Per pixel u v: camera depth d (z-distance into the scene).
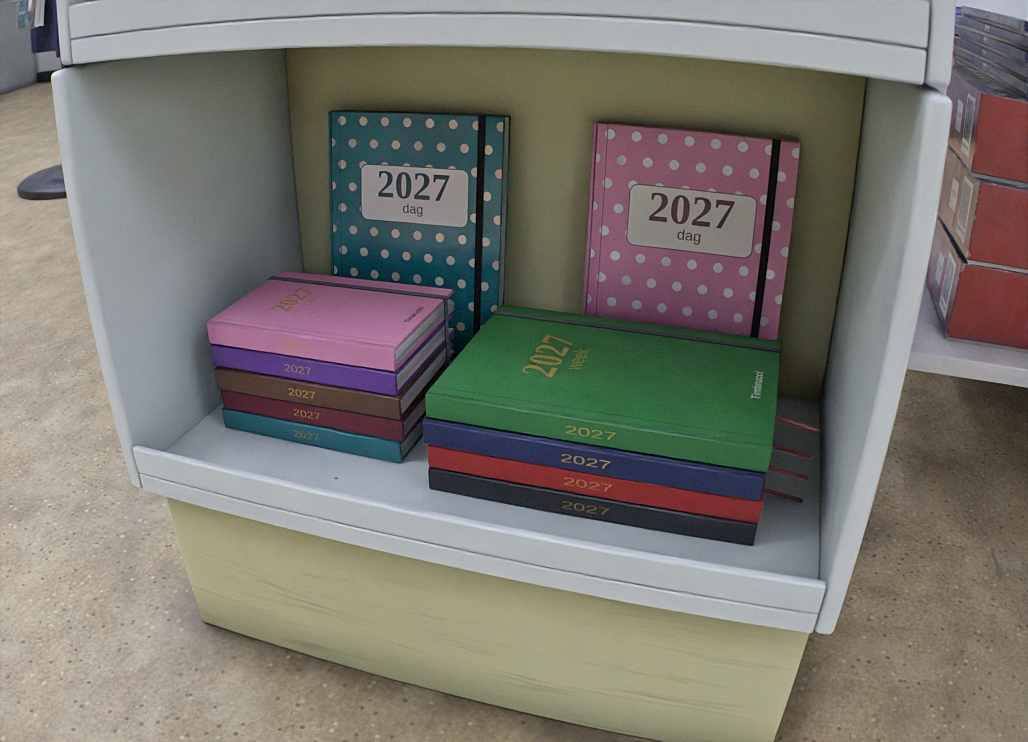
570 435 0.501
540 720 0.580
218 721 0.569
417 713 0.586
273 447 0.597
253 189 0.653
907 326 0.354
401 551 0.513
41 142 2.620
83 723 0.552
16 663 0.597
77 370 1.068
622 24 0.344
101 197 0.489
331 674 0.618
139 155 0.516
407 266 0.676
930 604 0.668
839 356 0.559
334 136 0.656
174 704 0.580
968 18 0.792
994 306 0.657
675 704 0.536
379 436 0.574
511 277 0.689
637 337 0.592
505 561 0.490
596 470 0.502
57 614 0.656
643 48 0.346
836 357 0.578
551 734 0.568
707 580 0.452
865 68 0.319
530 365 0.554
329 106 0.667
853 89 0.538
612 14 0.343
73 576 0.702
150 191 0.534
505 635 0.552
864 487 0.397
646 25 0.341
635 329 0.602
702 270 0.605
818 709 0.576
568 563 0.476
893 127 0.400
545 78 0.604
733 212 0.584
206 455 0.586
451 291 0.621
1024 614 0.643
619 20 0.343
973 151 0.616
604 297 0.635
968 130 0.637
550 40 0.356
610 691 0.548
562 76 0.600
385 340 0.547
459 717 0.583
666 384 0.531
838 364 0.559
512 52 0.602
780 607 0.446
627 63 0.581
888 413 0.376
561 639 0.538
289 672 0.618
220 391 0.652
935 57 0.307
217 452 0.590
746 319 0.607
